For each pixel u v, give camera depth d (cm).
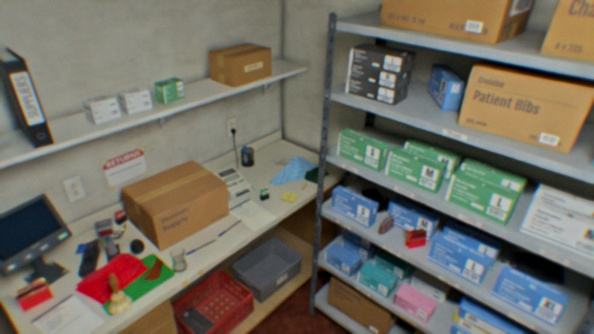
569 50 109.2
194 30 182.9
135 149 181.8
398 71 147.6
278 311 247.3
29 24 132.5
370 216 184.7
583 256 127.7
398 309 191.8
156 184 175.9
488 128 134.1
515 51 115.5
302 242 285.8
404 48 182.6
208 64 196.4
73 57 146.8
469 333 173.4
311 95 233.5
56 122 147.2
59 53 142.7
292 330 235.6
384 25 144.9
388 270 211.7
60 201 163.3
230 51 189.7
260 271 259.0
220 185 176.9
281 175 222.3
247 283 236.7
